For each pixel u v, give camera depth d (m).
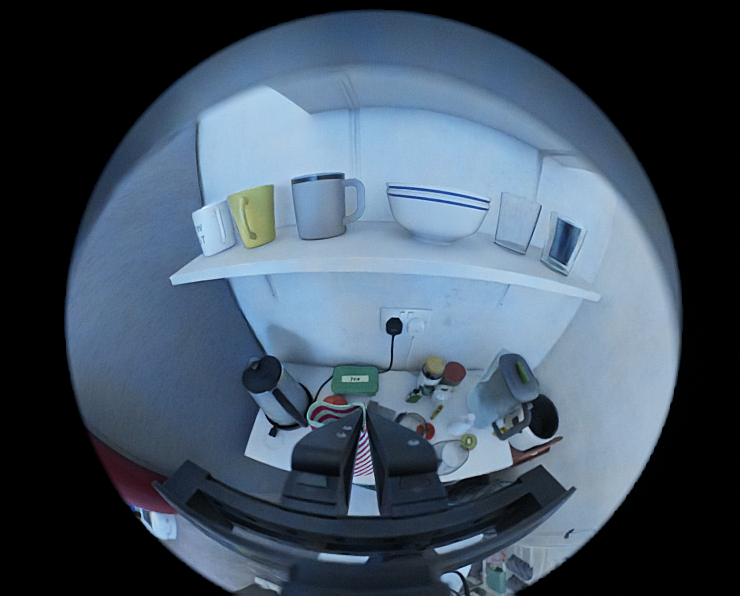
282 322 0.564
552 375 0.556
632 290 0.152
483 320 0.512
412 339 0.547
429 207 0.170
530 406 0.298
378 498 0.065
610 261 0.240
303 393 0.513
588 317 0.378
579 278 0.211
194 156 0.176
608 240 0.226
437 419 0.515
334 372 0.580
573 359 0.443
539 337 0.549
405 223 0.209
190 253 0.285
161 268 0.205
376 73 0.082
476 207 0.160
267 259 0.196
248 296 0.499
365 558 0.205
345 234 0.262
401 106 0.179
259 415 0.501
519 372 0.356
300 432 0.477
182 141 0.111
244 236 0.226
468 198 0.153
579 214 0.233
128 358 0.119
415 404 0.562
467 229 0.186
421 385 0.563
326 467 0.050
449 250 0.215
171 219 0.198
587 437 0.253
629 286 0.164
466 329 0.540
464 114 0.163
